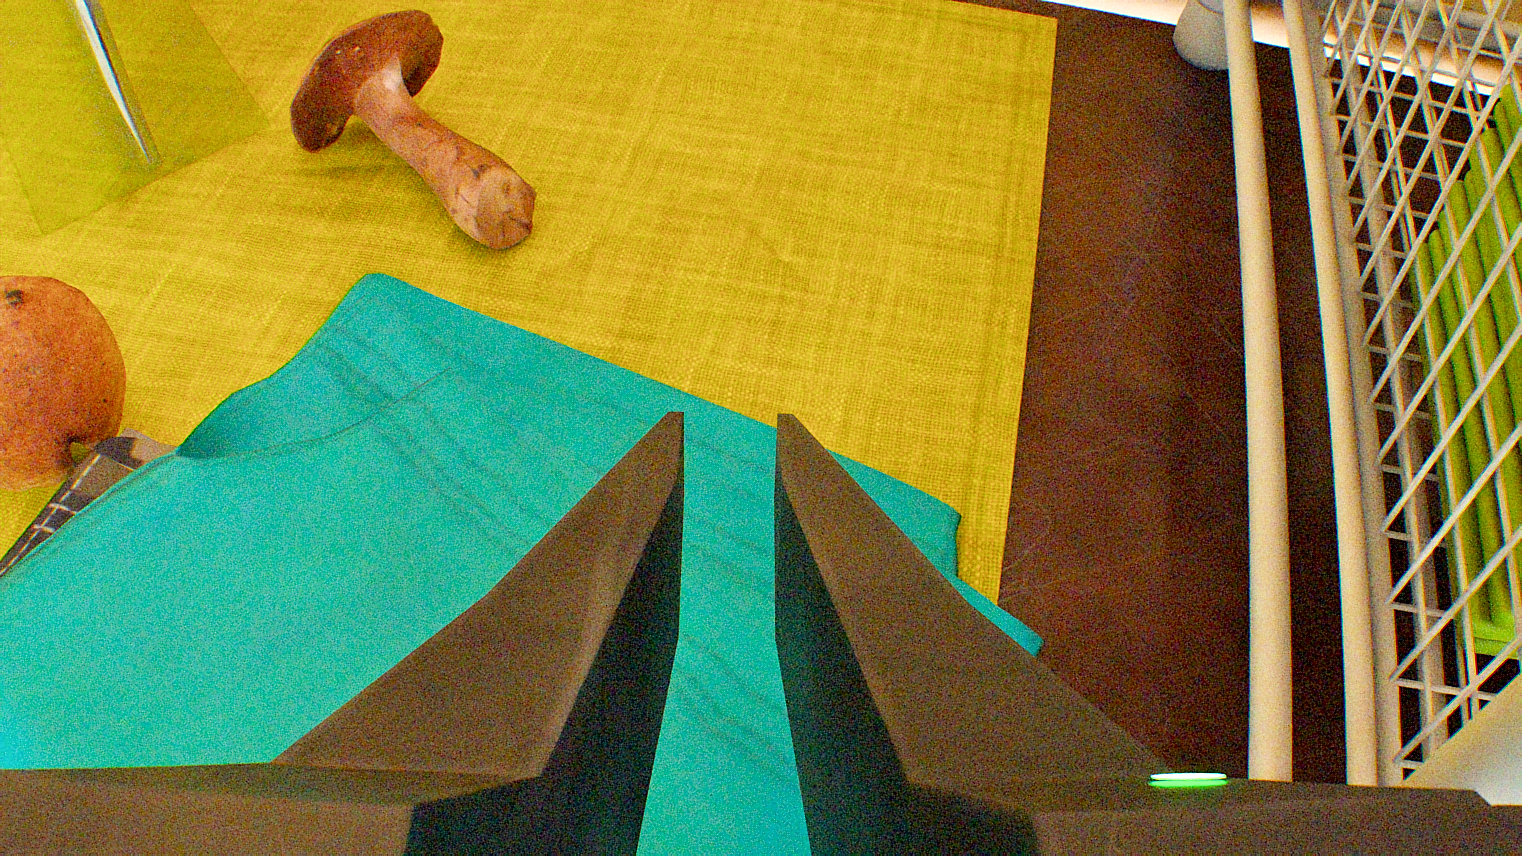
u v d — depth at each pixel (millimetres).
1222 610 209
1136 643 205
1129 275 254
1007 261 254
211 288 244
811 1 305
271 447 202
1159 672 202
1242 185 232
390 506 200
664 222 257
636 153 270
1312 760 193
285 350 235
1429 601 178
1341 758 193
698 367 235
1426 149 181
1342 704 199
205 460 193
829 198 263
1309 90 234
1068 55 298
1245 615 208
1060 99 287
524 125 274
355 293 233
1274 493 189
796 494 108
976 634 88
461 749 74
